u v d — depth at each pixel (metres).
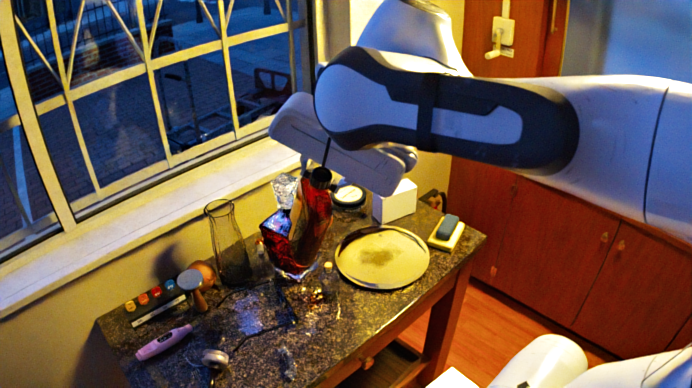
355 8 1.043
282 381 0.731
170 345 0.772
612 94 0.239
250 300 0.907
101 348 0.865
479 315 1.804
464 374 1.543
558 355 0.426
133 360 0.743
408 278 0.952
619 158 0.234
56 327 0.752
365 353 0.901
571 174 0.257
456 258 1.009
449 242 1.030
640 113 0.223
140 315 0.812
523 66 1.312
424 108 0.306
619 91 0.238
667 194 0.211
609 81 0.248
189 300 0.899
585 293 1.451
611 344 1.417
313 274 0.977
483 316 1.797
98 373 0.876
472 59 1.452
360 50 0.368
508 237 1.655
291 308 0.841
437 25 0.423
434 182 1.698
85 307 0.801
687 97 0.204
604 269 1.351
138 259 0.874
